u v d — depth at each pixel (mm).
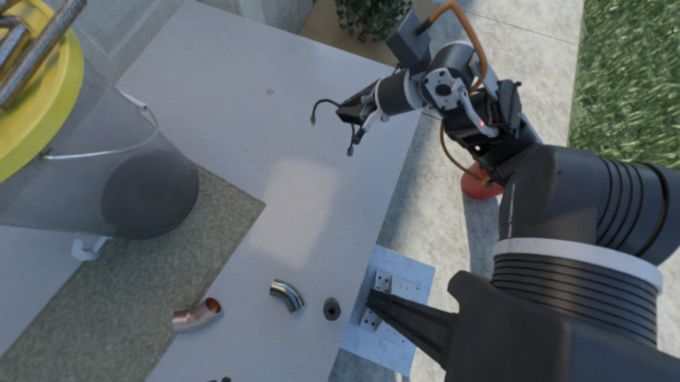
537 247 190
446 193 1480
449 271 1345
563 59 1816
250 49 797
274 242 616
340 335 558
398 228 1409
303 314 569
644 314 158
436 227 1416
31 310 557
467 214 1444
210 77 760
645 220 176
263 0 1311
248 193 648
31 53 277
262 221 631
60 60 288
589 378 129
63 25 287
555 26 1914
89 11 825
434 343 331
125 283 575
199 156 680
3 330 544
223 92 745
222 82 756
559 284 174
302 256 607
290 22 1659
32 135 263
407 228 1410
